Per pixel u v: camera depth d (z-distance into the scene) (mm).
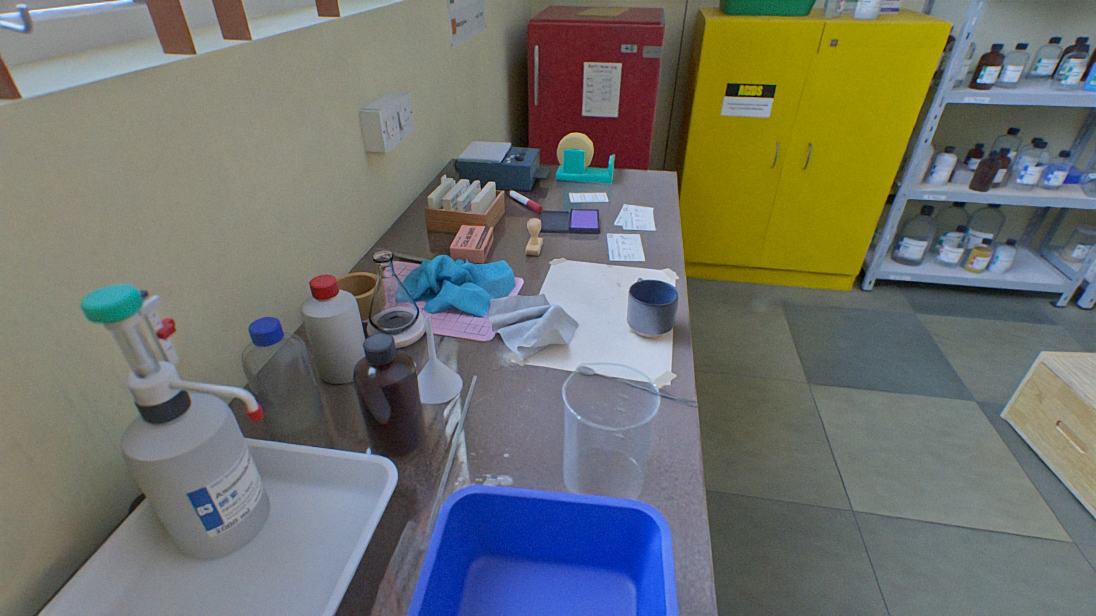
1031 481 1831
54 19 695
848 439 1976
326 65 1019
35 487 575
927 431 2010
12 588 563
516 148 1601
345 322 819
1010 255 2653
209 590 598
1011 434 2001
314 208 1023
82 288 602
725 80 2339
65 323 588
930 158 2509
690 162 2550
